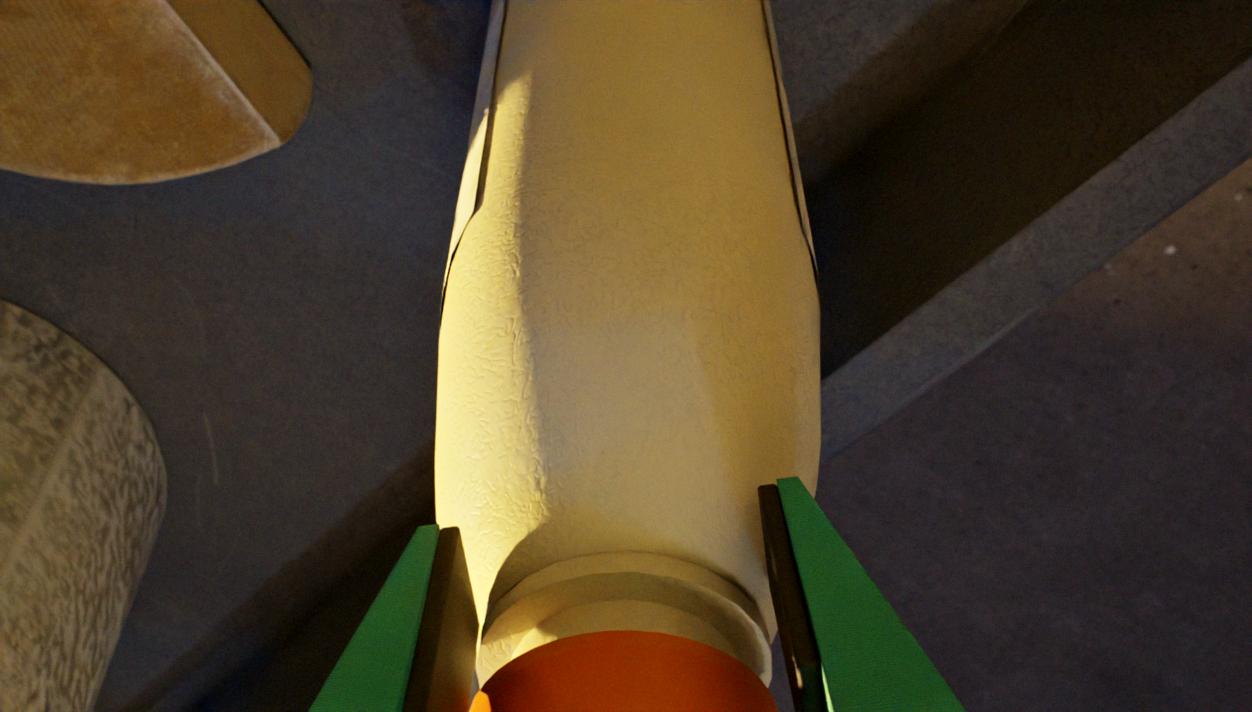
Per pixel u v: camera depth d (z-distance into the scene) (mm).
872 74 290
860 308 261
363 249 314
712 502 147
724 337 150
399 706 118
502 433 150
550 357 148
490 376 151
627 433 146
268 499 358
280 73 274
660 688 131
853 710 108
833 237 283
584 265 151
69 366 321
